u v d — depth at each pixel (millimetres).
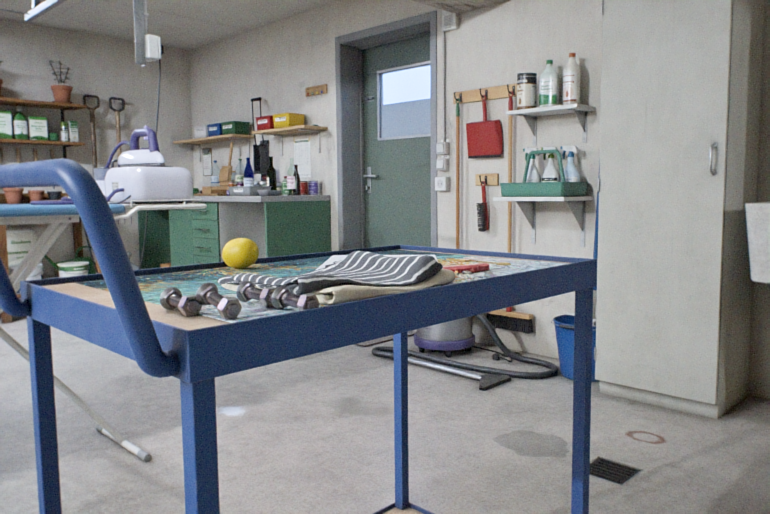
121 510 1882
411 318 801
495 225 3767
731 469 2122
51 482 947
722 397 2595
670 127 2584
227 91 5673
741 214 2634
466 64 3828
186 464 612
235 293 853
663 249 2640
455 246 3990
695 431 2457
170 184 2235
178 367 597
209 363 600
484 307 912
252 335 632
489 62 3712
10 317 4643
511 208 3622
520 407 2745
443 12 3870
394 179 4606
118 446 2359
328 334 704
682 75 2537
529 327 3584
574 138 3374
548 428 2501
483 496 1950
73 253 5441
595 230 3216
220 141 5784
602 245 2826
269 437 2433
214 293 696
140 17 2433
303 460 2222
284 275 1033
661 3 2573
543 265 1140
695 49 2496
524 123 3579
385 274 902
